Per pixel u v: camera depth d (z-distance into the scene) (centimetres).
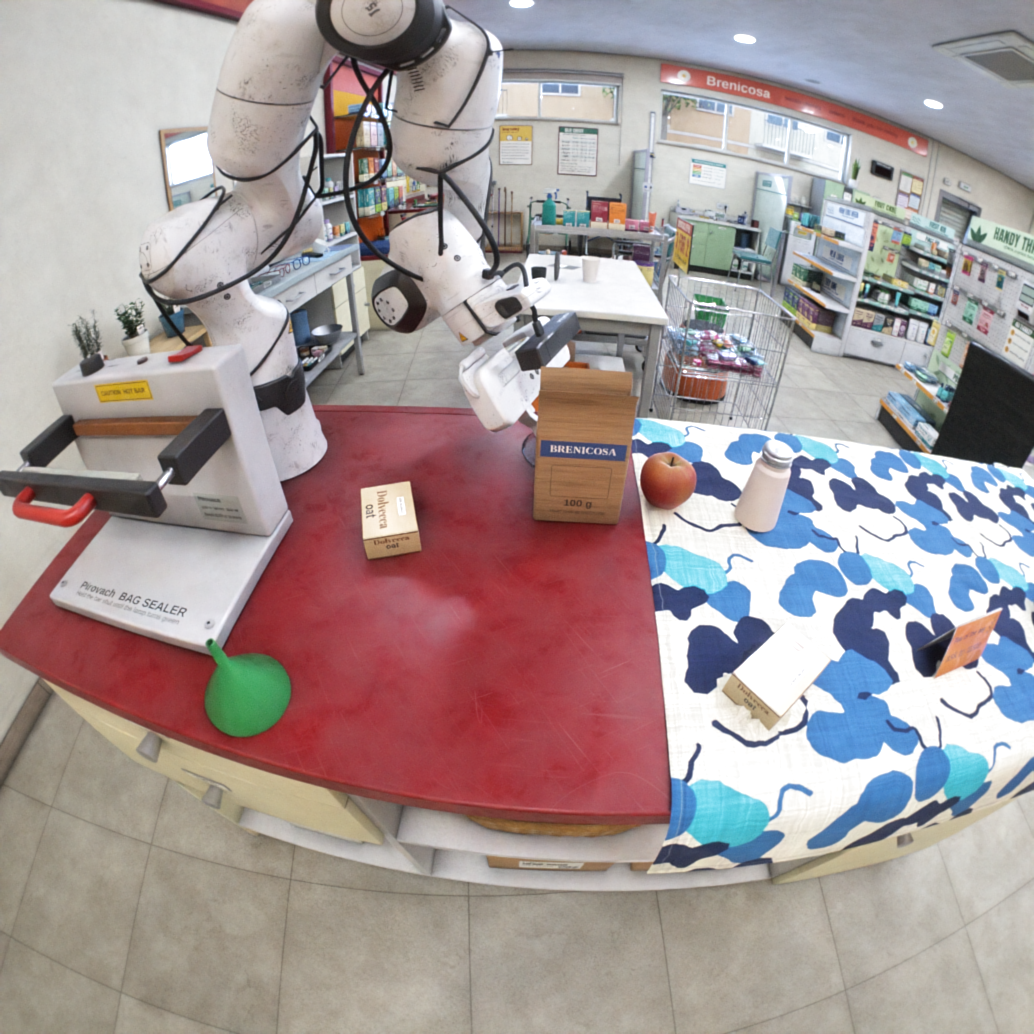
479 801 33.2
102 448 46.7
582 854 61.3
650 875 86.5
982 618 36.0
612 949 80.5
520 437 72.9
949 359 225.3
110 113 105.9
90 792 94.9
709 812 31.6
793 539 55.8
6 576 103.1
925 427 228.9
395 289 56.8
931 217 496.8
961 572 49.7
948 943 60.6
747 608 47.7
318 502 60.8
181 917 75.0
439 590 50.1
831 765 32.8
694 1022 63.0
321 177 47.1
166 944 67.9
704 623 46.4
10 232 85.0
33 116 75.1
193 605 44.2
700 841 31.6
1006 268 160.9
